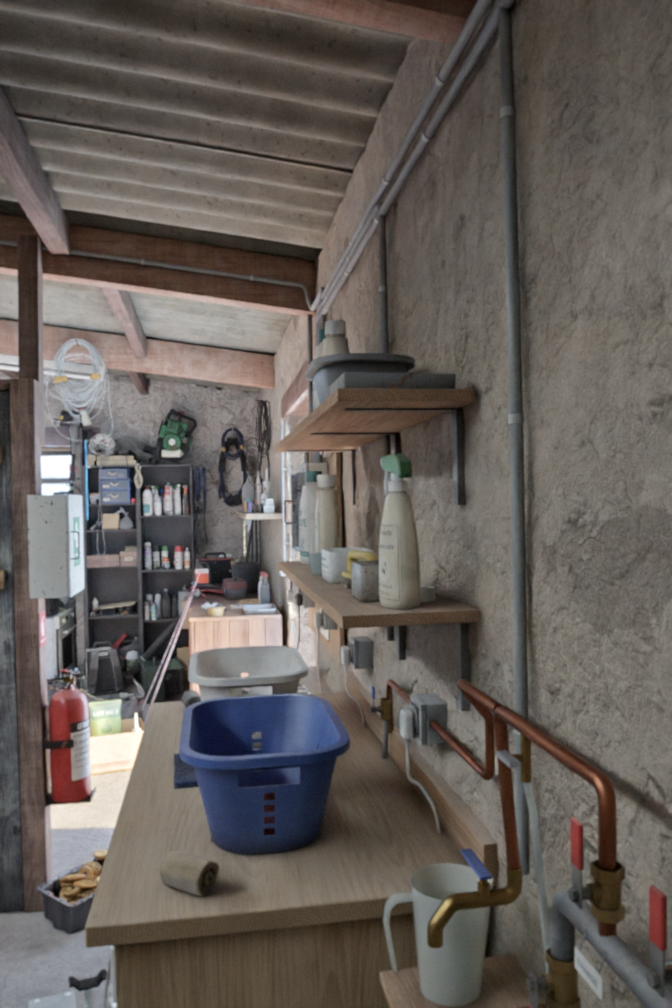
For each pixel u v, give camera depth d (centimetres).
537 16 103.7
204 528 671.1
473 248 130.9
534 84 104.6
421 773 162.0
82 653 687.0
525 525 111.3
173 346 518.5
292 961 121.8
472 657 138.5
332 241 276.0
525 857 109.1
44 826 285.6
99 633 683.9
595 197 90.5
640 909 83.0
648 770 81.3
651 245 77.4
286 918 119.2
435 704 151.7
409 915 125.1
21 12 172.8
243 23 174.4
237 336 491.8
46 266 305.6
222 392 708.2
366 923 123.9
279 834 137.3
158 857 137.2
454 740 138.6
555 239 100.5
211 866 124.4
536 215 105.1
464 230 135.9
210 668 230.1
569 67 94.8
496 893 102.4
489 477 126.5
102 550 684.5
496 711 101.6
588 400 92.4
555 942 83.6
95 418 690.5
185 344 520.1
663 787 78.4
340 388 126.4
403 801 161.5
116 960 117.2
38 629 285.5
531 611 109.5
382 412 143.4
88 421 665.1
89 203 289.1
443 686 154.3
